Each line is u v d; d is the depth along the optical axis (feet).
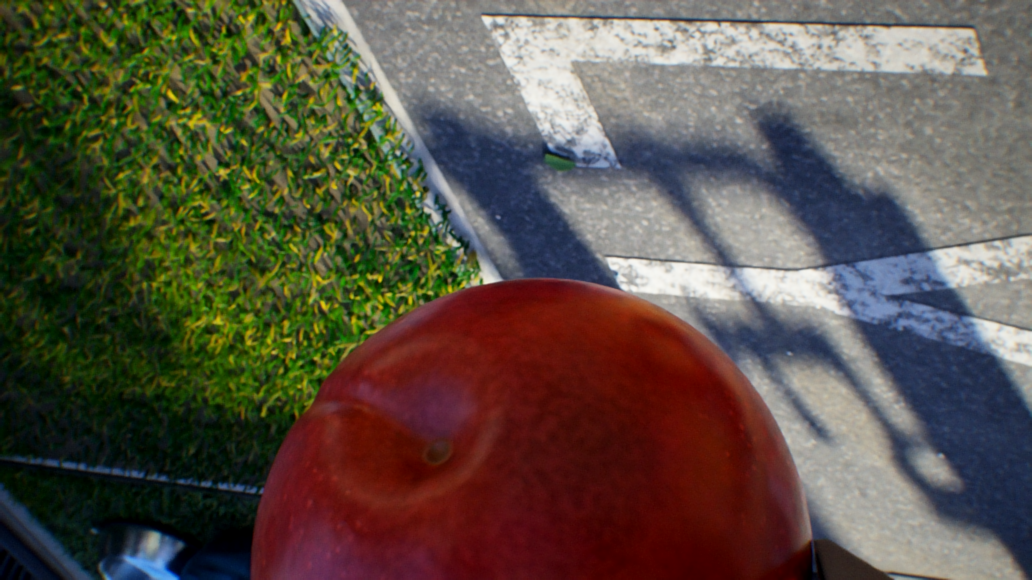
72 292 8.634
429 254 7.575
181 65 7.131
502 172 7.072
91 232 8.182
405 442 0.786
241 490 9.774
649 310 0.818
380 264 7.771
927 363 7.211
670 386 0.785
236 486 9.754
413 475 0.770
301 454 0.793
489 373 0.777
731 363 0.825
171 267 8.268
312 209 7.610
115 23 7.051
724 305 7.306
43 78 7.412
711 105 6.446
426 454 0.784
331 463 0.778
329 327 8.217
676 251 7.132
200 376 8.908
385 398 0.790
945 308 6.922
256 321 8.409
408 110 6.951
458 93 6.792
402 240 7.539
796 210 6.742
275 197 7.540
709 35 6.182
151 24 6.992
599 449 0.761
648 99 6.517
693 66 6.324
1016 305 6.790
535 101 6.694
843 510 8.202
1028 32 5.772
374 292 7.872
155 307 8.575
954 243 6.628
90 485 10.198
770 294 7.160
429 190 7.296
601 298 0.814
